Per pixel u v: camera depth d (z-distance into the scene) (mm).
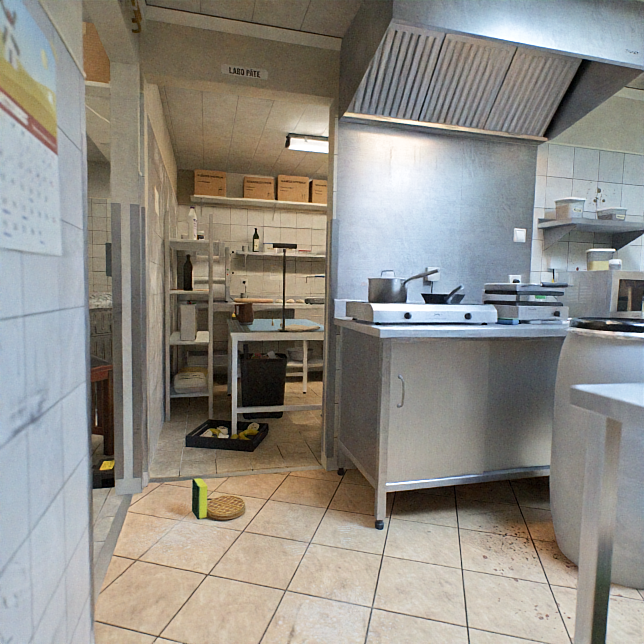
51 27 921
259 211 5333
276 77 2330
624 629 1405
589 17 1948
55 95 937
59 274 975
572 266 2892
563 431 1741
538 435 2165
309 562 1713
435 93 2364
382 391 1906
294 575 1635
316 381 5061
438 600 1518
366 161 2485
